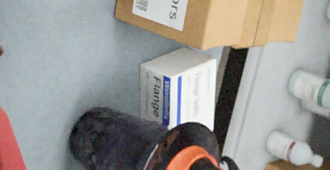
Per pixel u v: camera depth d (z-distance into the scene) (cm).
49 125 63.6
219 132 228.0
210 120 74.0
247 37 62.5
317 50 225.1
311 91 212.1
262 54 202.4
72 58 63.1
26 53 59.1
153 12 61.2
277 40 66.4
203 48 58.4
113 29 65.7
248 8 61.2
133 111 71.5
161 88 68.7
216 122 224.9
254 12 62.0
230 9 59.4
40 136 63.2
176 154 58.5
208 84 71.7
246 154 213.1
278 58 209.2
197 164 58.1
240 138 208.0
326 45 228.4
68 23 61.4
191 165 58.0
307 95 213.4
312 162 211.1
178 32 59.9
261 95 208.8
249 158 215.2
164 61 70.6
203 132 61.2
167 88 68.1
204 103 72.3
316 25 219.6
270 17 64.2
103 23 64.5
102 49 65.5
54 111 63.5
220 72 217.8
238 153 209.5
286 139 215.9
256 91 206.0
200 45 58.4
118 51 67.1
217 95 220.5
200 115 72.4
